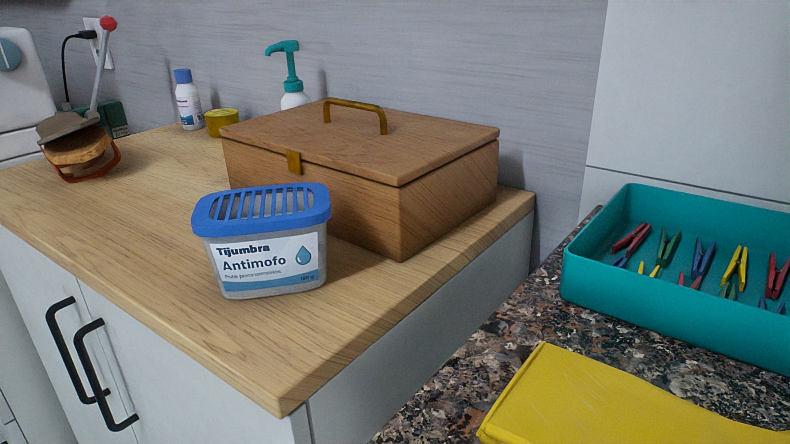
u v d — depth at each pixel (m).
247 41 0.955
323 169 0.573
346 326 0.456
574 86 0.618
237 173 0.694
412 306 0.510
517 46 0.642
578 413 0.319
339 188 0.566
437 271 0.534
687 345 0.403
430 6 0.696
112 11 1.214
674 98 0.557
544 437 0.304
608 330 0.423
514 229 0.672
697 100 0.544
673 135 0.571
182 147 0.937
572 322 0.434
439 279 0.541
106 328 0.629
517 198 0.685
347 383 0.453
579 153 0.645
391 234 0.539
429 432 0.338
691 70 0.537
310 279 0.499
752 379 0.369
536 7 0.610
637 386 0.340
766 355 0.369
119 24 1.216
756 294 0.454
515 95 0.669
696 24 0.520
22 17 1.550
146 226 0.650
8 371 0.983
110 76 1.344
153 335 0.531
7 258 0.830
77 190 0.768
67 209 0.707
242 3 0.924
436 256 0.558
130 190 0.760
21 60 1.107
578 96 0.619
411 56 0.745
